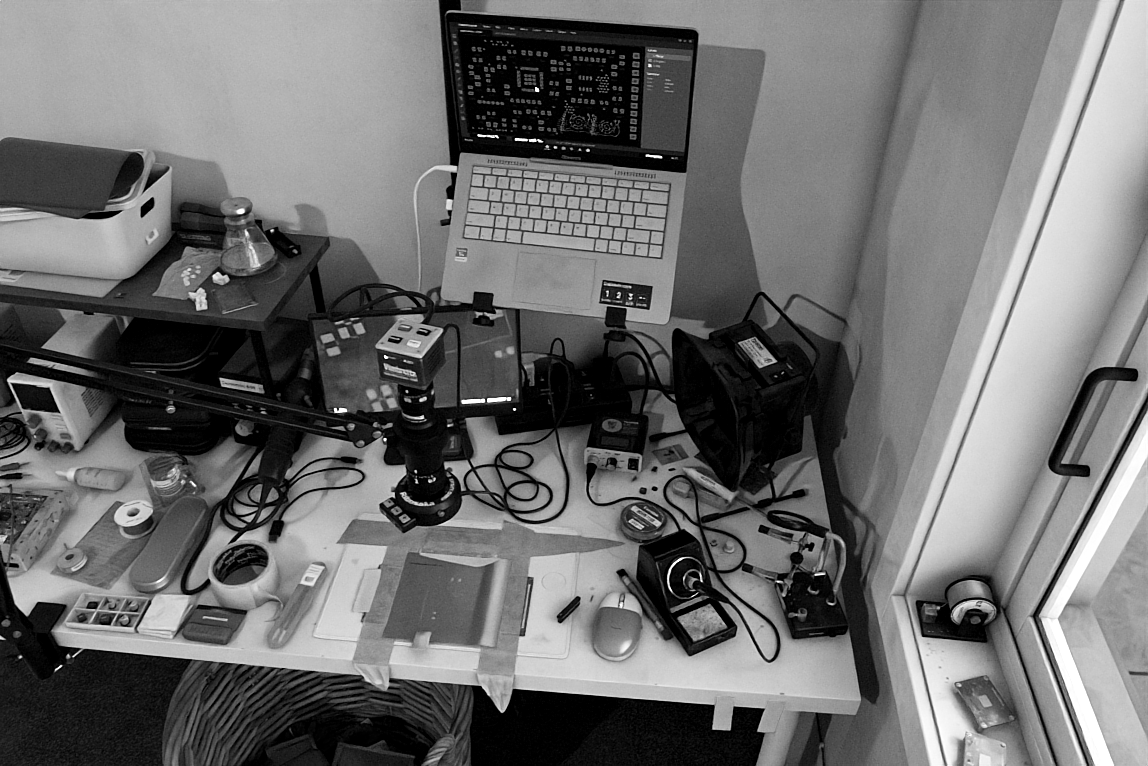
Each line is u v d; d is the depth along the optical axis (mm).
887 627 1117
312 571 1255
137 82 1363
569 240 1248
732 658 1175
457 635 1190
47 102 1394
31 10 1305
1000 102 907
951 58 1063
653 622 1210
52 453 1451
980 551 1047
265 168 1437
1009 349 872
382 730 1845
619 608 1204
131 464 1435
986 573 1069
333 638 1184
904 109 1248
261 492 1266
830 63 1266
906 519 1072
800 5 1221
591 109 1187
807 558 1311
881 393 1279
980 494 991
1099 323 845
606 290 1237
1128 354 817
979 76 969
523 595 1245
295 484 1409
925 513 1023
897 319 1224
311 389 1364
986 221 928
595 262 1242
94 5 1294
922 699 994
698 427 1462
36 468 1423
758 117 1323
